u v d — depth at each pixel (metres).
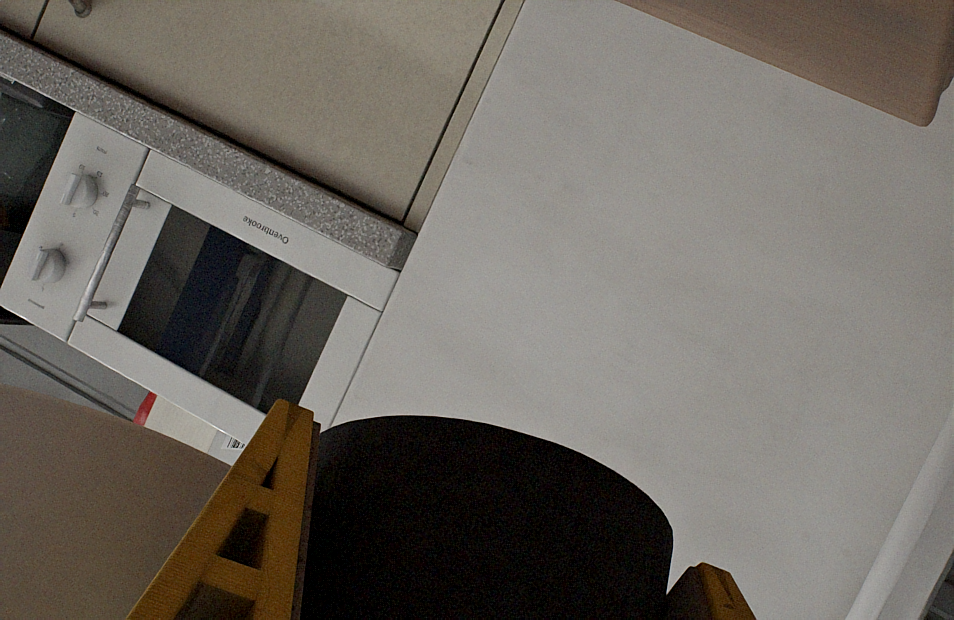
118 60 1.400
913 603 1.081
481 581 0.122
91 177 1.528
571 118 1.176
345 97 1.323
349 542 0.127
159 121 1.338
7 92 1.608
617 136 1.164
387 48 1.312
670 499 1.140
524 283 1.184
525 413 1.180
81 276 1.527
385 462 0.131
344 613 0.122
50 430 0.146
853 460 1.097
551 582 0.124
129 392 2.021
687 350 1.140
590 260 1.167
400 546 0.124
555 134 1.180
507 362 1.186
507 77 1.195
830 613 1.099
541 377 1.176
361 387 1.225
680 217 1.145
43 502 0.142
